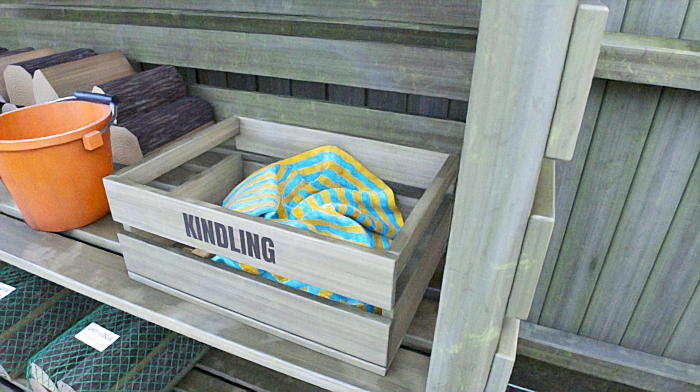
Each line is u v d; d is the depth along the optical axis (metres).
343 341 0.456
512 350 0.358
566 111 0.256
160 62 1.062
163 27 1.014
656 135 0.881
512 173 0.285
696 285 0.976
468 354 0.366
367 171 0.646
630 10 0.808
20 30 1.209
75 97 0.743
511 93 0.264
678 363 1.063
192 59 1.021
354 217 0.587
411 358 0.476
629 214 0.970
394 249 0.398
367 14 0.822
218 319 0.523
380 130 0.916
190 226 0.480
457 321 0.355
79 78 0.941
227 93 1.025
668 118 0.859
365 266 0.399
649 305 1.041
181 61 1.036
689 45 0.772
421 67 0.827
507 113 0.270
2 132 0.676
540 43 0.246
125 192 0.505
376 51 0.846
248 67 0.972
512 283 0.321
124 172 0.528
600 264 1.043
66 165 0.628
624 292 1.050
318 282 0.434
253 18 1.064
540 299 1.148
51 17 1.324
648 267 1.000
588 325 1.130
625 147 0.913
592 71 0.242
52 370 1.014
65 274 0.588
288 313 0.474
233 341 0.493
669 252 0.969
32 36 1.200
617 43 0.800
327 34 1.010
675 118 0.853
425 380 0.451
